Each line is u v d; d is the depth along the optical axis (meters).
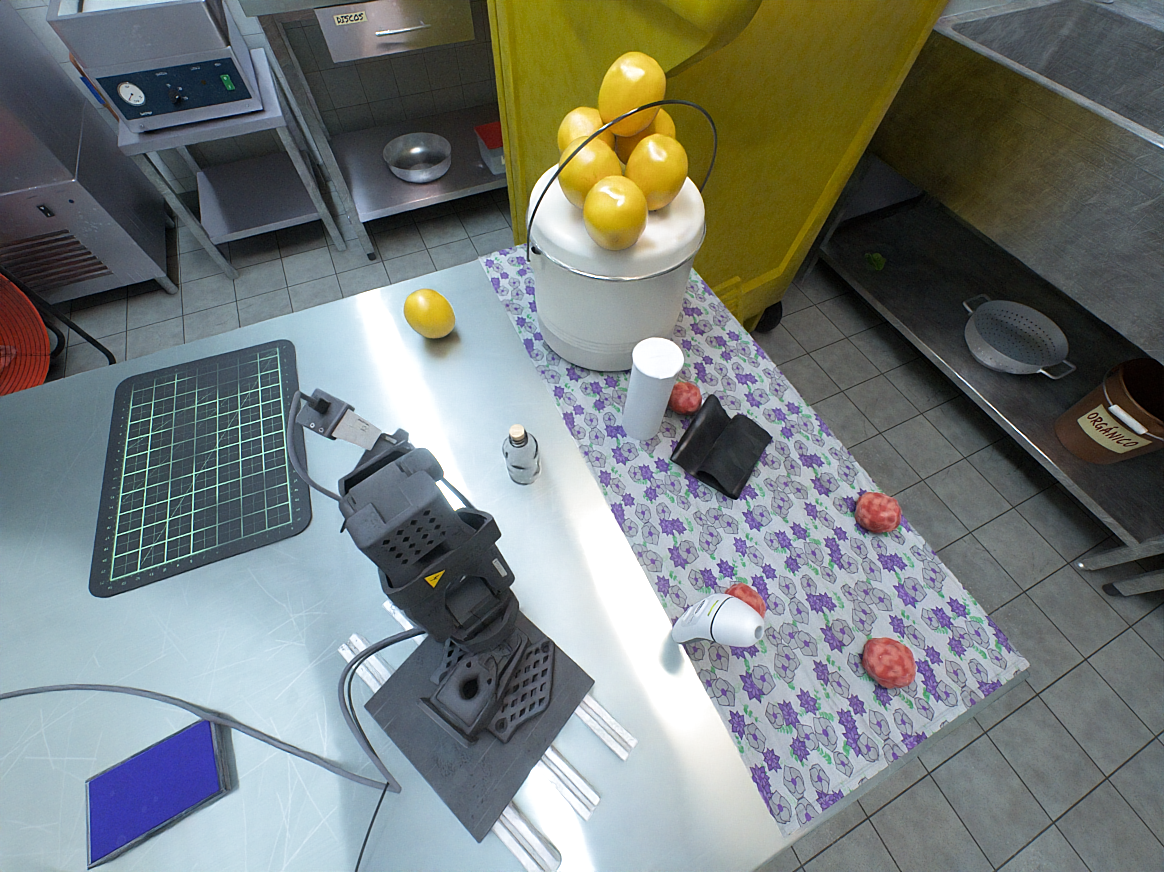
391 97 2.169
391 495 0.259
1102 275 1.123
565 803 0.400
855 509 0.543
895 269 1.795
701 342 0.667
